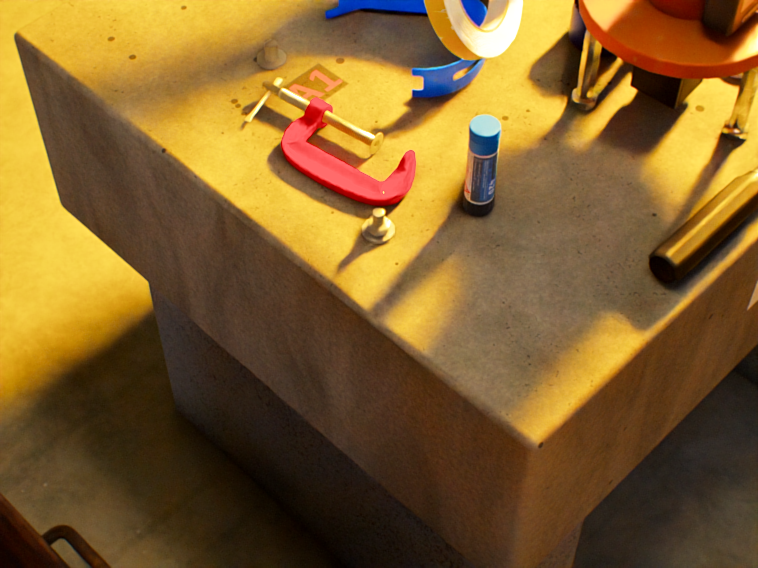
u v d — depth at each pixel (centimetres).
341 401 116.8
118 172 124.7
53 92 125.2
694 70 104.6
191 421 178.5
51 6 235.0
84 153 128.6
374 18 125.4
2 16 233.4
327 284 105.5
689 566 165.8
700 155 113.8
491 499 105.6
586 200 110.6
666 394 115.3
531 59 121.7
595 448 107.9
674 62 104.4
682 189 111.4
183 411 178.5
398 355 102.9
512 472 100.1
